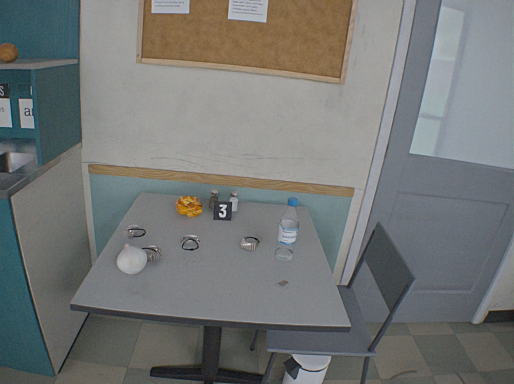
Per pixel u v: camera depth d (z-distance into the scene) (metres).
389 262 1.208
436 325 1.957
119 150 1.490
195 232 1.255
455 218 1.675
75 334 1.534
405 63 1.360
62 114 1.245
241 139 1.484
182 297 0.926
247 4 1.245
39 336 1.201
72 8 1.215
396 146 1.510
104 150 1.488
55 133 1.209
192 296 0.935
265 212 1.470
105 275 0.967
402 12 1.263
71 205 1.436
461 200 1.642
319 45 1.314
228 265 1.090
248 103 1.422
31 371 1.293
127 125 1.446
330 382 1.543
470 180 1.585
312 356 1.348
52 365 1.290
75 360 1.477
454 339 1.846
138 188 1.556
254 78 1.381
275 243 1.245
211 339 1.345
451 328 1.935
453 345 1.800
